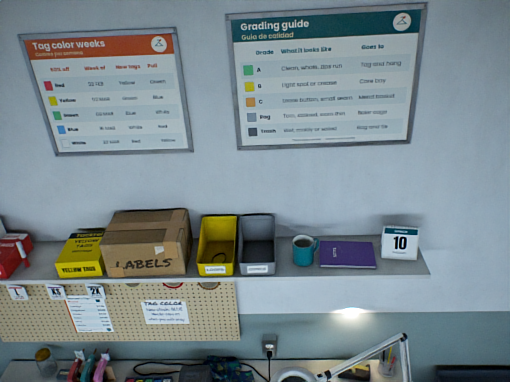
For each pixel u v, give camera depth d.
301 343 2.200
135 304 2.072
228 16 1.423
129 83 1.552
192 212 1.825
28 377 2.237
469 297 2.006
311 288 2.013
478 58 1.471
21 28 1.476
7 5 1.440
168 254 1.641
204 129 1.635
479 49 1.456
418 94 1.540
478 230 1.819
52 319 2.145
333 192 1.752
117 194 1.794
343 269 1.672
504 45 1.447
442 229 1.823
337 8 1.400
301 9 1.413
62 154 1.700
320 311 2.085
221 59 1.503
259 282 2.006
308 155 1.674
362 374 2.129
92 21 1.456
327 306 2.067
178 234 1.651
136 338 2.191
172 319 2.113
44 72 1.543
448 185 1.717
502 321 2.074
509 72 1.490
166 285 1.942
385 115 1.577
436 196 1.744
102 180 1.763
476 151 1.641
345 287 2.003
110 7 1.432
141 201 1.807
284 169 1.708
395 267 1.666
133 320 2.127
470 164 1.668
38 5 1.437
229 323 2.113
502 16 1.403
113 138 1.662
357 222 1.820
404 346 1.855
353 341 2.179
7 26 1.474
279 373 1.711
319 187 1.743
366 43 1.454
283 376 1.705
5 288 2.051
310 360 2.238
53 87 1.569
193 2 1.415
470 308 2.040
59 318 2.139
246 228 1.820
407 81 1.512
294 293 2.033
